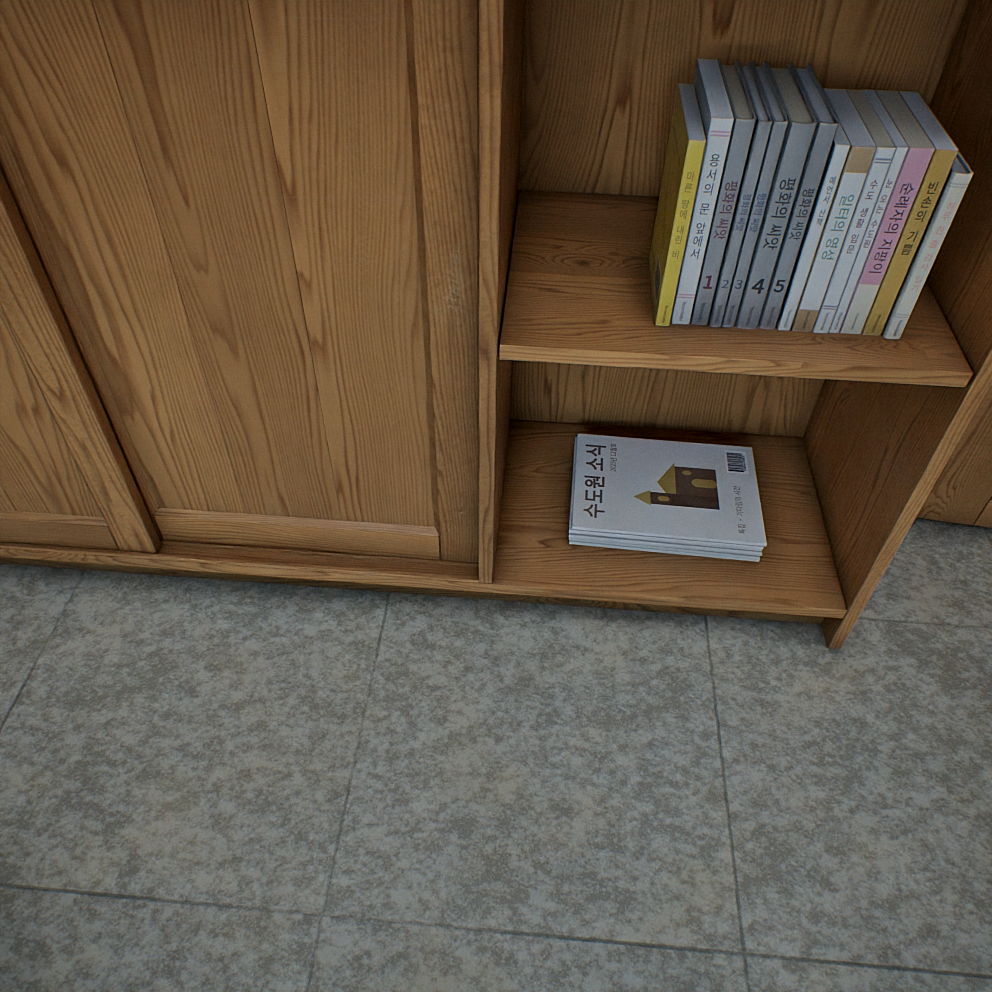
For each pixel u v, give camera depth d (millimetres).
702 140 706
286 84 688
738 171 728
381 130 710
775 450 1276
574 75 940
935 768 1017
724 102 720
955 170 720
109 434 970
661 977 856
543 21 903
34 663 1104
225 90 696
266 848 941
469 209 746
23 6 661
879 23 878
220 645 1127
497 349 820
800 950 875
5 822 958
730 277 801
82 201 781
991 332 771
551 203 1018
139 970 855
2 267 804
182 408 963
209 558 1109
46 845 941
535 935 882
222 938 877
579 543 1137
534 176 1030
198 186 761
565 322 845
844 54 902
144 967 857
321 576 1109
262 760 1014
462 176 724
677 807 979
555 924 890
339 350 884
